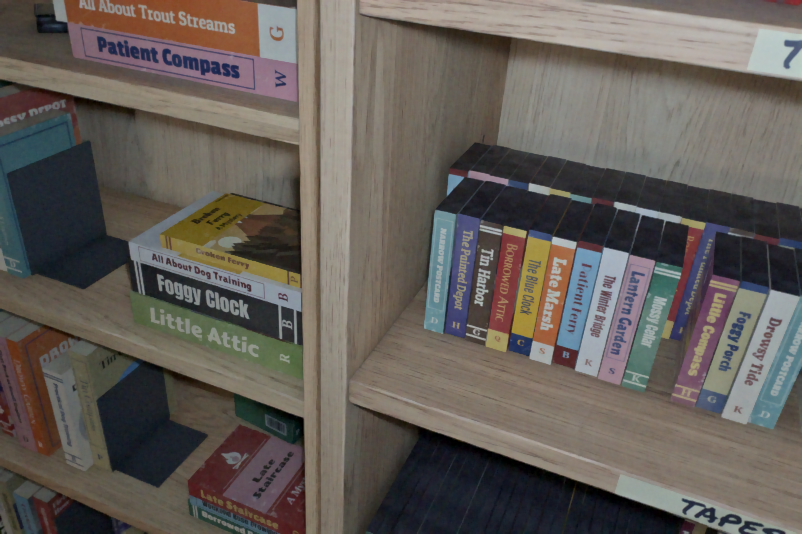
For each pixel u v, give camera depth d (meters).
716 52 0.320
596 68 0.688
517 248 0.506
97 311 0.769
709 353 0.485
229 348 0.714
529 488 0.686
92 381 0.879
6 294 0.787
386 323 0.562
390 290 0.551
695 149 0.685
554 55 0.698
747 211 0.548
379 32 0.412
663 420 0.495
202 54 0.570
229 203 0.756
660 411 0.503
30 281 0.812
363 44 0.396
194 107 0.555
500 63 0.692
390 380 0.514
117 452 0.956
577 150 0.733
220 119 0.550
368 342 0.533
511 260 0.512
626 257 0.479
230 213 0.736
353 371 0.518
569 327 0.524
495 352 0.551
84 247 0.882
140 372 0.958
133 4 0.572
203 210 0.738
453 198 0.536
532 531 0.642
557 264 0.500
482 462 0.711
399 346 0.550
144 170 0.995
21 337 0.881
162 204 1.002
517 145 0.756
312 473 0.702
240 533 0.876
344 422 0.530
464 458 0.715
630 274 0.481
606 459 0.459
